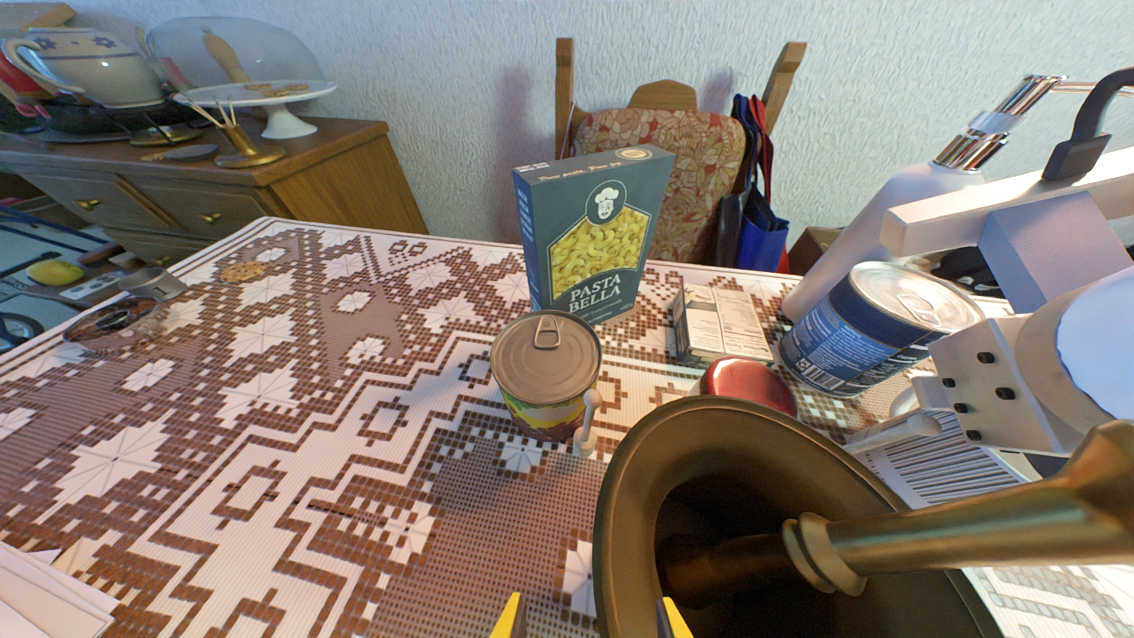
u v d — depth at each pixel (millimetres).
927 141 624
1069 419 102
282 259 434
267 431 253
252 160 524
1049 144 593
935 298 225
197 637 169
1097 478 62
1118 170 124
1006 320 129
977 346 141
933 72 546
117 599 180
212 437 250
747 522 158
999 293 536
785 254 663
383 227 840
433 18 617
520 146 786
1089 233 123
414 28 636
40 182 639
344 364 304
